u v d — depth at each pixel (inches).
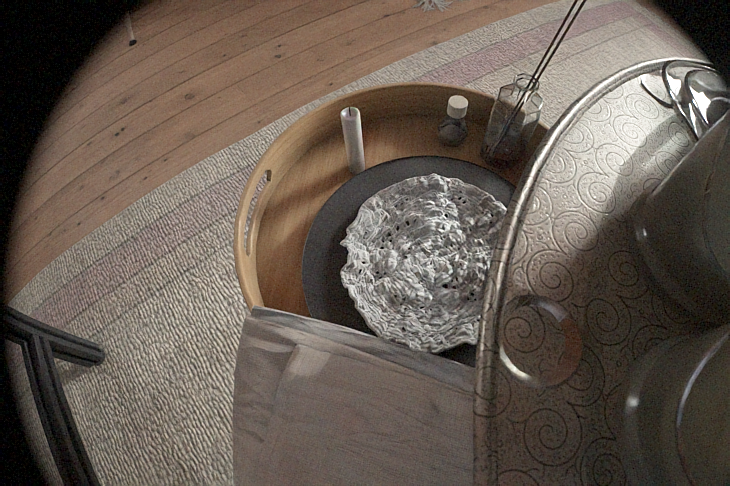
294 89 40.28
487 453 6.95
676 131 11.02
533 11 47.31
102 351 28.29
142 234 32.83
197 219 33.42
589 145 10.25
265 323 12.13
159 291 30.71
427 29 44.96
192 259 31.87
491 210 16.03
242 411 11.90
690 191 10.09
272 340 11.91
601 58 43.64
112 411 26.86
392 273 15.04
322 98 39.36
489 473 6.83
